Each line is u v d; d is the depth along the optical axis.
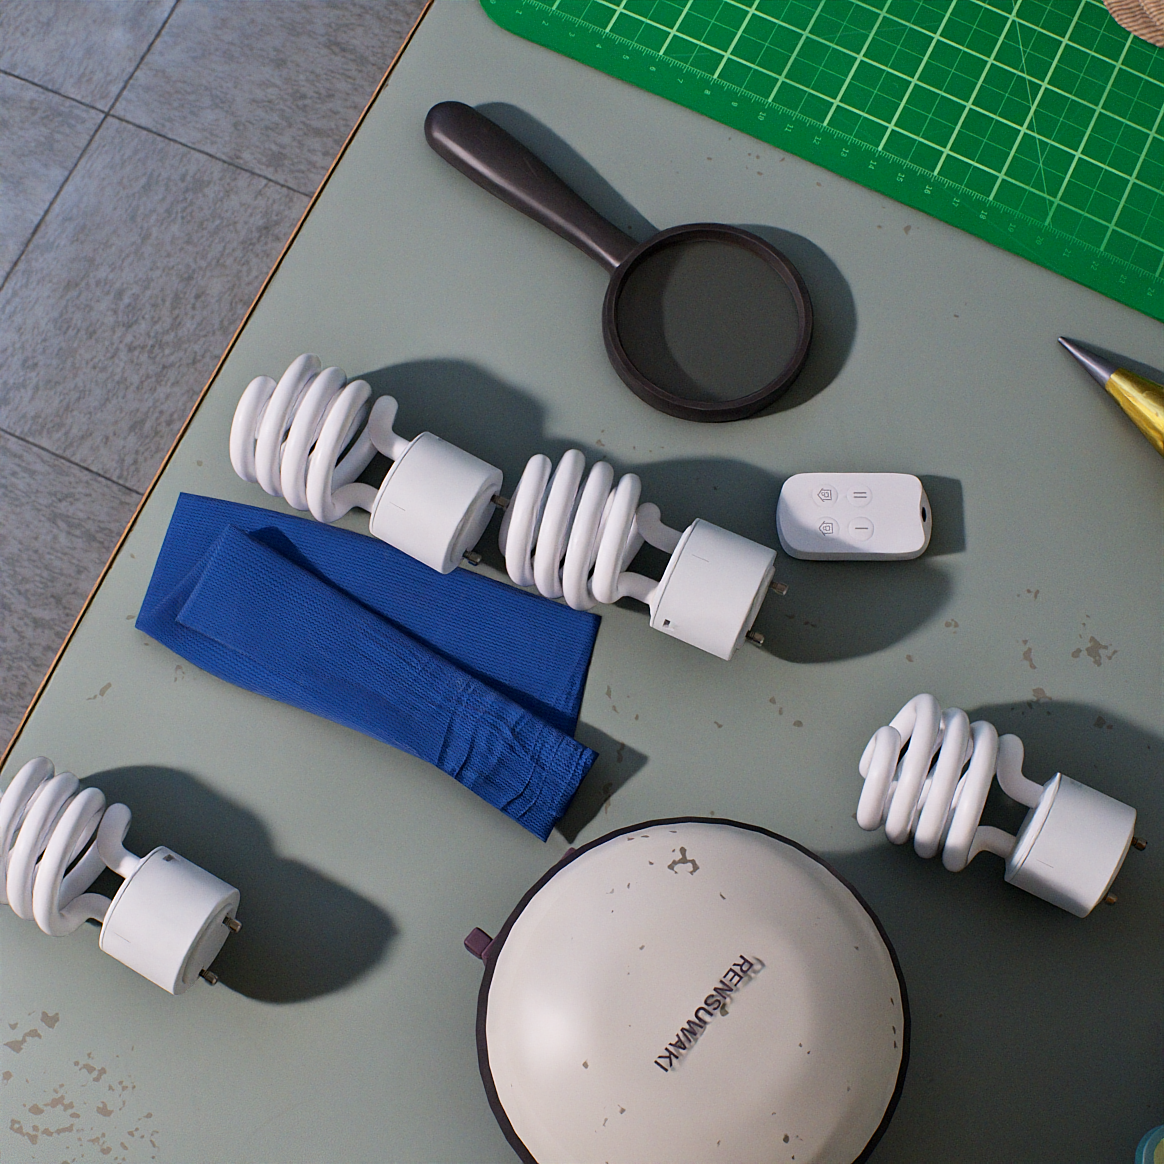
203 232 1.899
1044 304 0.899
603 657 0.851
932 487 0.874
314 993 0.809
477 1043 0.738
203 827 0.828
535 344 0.891
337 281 0.899
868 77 0.929
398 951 0.815
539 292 0.898
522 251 0.904
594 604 0.840
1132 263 0.903
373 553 0.862
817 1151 0.698
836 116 0.922
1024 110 0.925
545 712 0.843
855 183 0.915
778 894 0.720
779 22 0.937
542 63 0.932
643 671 0.849
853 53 0.932
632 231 0.907
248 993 0.809
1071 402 0.886
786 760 0.839
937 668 0.851
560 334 0.892
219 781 0.834
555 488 0.814
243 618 0.843
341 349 0.890
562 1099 0.700
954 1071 0.802
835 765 0.838
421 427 0.879
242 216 1.904
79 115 1.935
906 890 0.824
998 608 0.858
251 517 0.866
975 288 0.901
